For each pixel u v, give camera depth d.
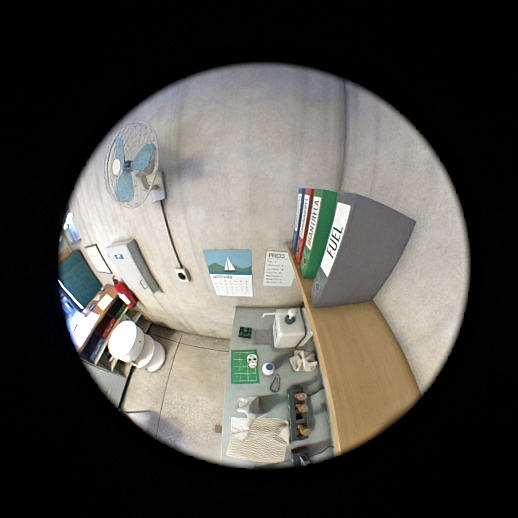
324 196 0.258
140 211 0.497
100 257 0.639
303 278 0.422
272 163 0.436
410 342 0.142
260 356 0.684
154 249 0.670
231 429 0.267
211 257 0.725
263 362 0.649
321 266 0.289
